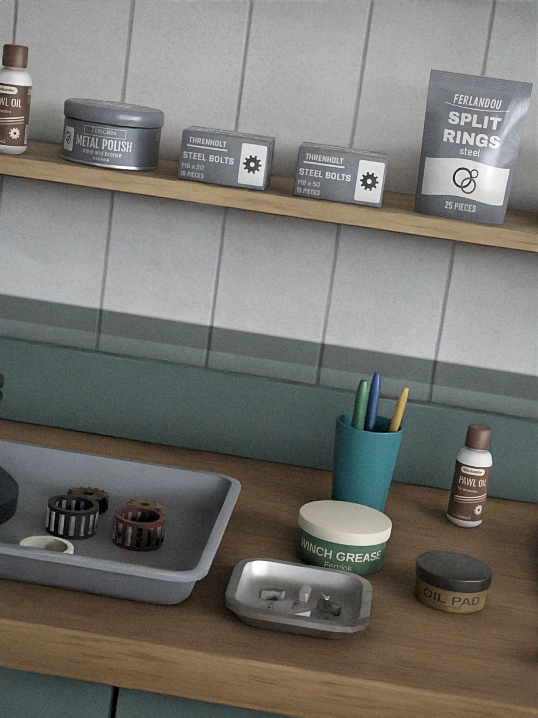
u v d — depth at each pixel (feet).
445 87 4.762
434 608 4.396
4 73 4.865
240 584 4.234
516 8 5.193
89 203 5.524
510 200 5.353
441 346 5.507
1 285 5.637
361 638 4.116
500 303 5.445
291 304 5.532
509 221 4.952
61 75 5.422
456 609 4.376
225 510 4.622
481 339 5.485
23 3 5.375
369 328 5.521
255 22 5.302
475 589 4.366
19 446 5.000
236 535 4.783
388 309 5.496
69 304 5.625
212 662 3.889
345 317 5.521
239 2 5.291
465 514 5.139
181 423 5.603
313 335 5.551
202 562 4.169
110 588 4.123
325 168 4.812
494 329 5.471
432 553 4.538
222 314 5.569
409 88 5.298
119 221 5.528
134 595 4.123
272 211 4.812
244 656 3.901
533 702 3.862
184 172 4.865
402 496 5.412
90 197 5.518
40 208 5.549
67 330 5.650
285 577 4.398
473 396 5.539
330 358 5.564
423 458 5.532
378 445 4.965
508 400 5.528
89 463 4.983
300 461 5.587
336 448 5.049
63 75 5.422
